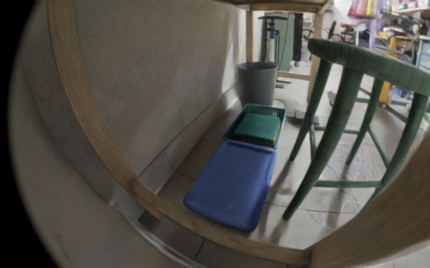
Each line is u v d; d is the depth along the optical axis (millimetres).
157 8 307
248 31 890
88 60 167
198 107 661
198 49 571
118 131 284
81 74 120
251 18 835
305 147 649
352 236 83
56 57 67
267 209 406
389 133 696
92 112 154
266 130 602
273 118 679
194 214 375
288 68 1558
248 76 735
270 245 171
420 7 676
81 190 103
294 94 1155
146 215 332
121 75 270
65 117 131
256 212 285
